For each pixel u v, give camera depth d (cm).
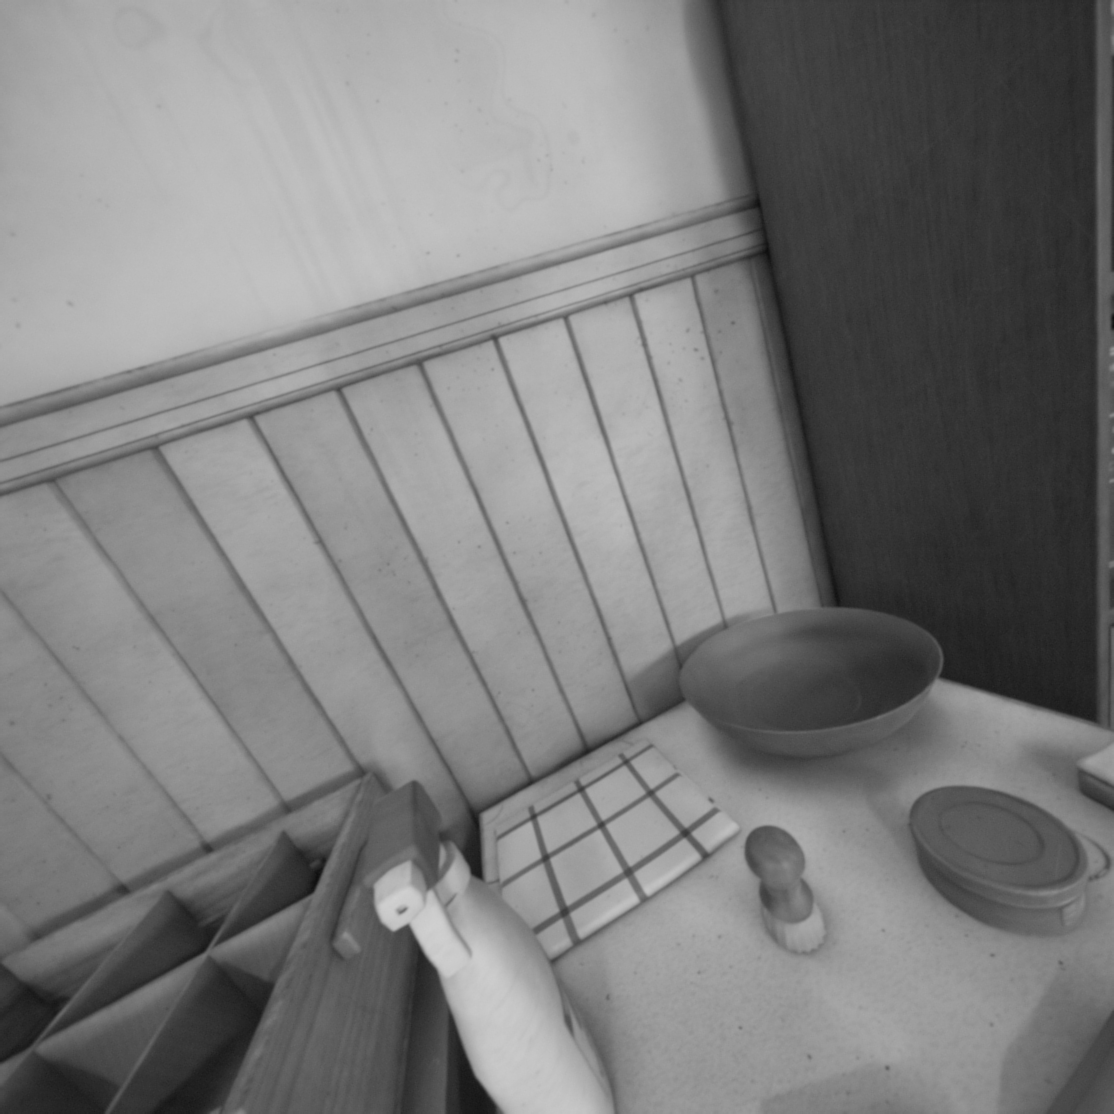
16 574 40.3
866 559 60.8
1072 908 24.4
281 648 48.2
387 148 43.4
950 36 33.4
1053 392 36.4
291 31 39.8
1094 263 31.6
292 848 45.2
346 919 30.9
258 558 45.7
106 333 39.9
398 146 43.7
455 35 43.4
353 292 44.8
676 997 29.2
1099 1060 19.6
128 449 40.6
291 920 33.1
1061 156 30.9
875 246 43.8
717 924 32.5
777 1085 23.6
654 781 48.0
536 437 51.8
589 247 48.8
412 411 47.4
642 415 55.2
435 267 46.5
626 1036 28.2
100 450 39.9
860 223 44.2
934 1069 22.0
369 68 41.9
